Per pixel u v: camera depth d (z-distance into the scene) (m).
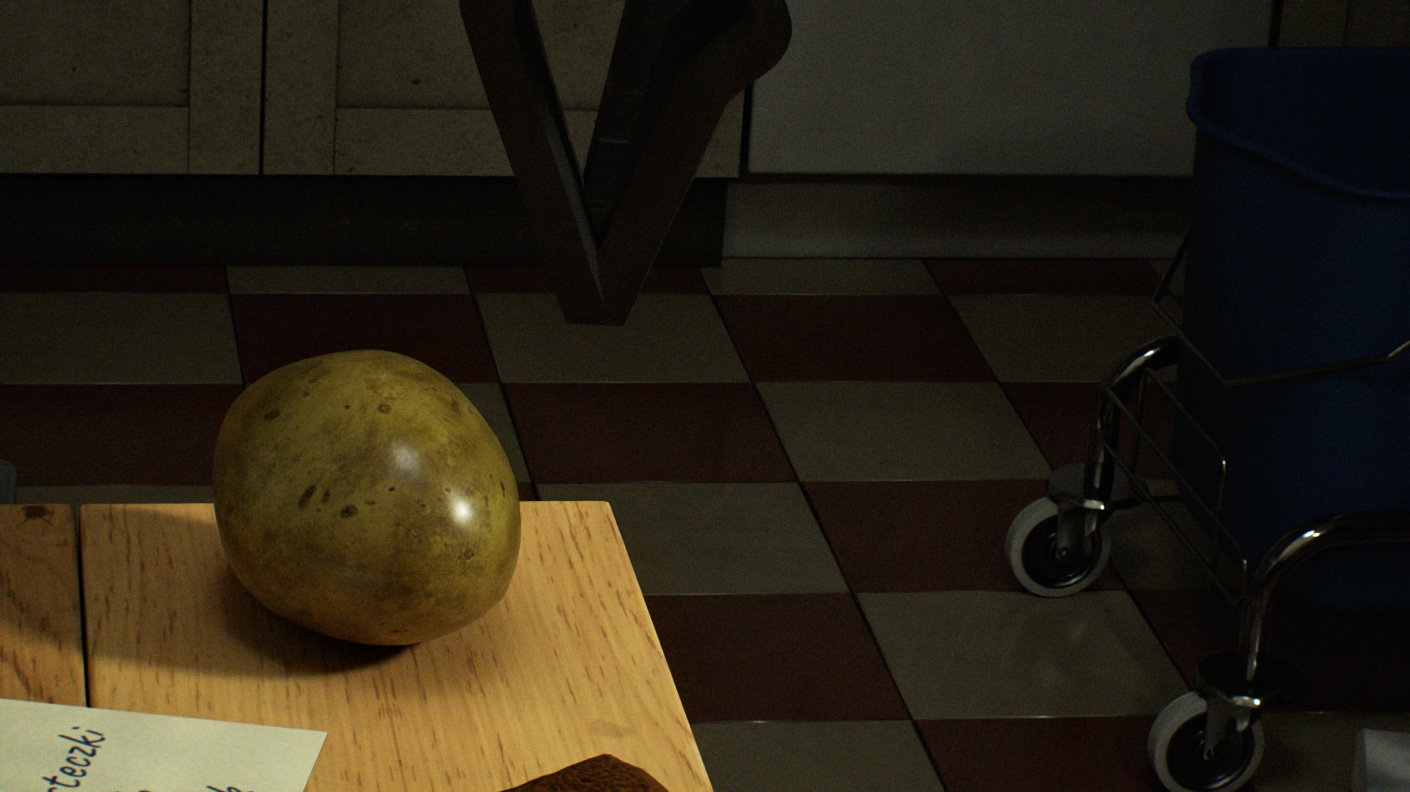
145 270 3.405
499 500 0.982
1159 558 2.974
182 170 3.326
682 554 2.927
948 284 3.497
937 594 2.890
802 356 3.314
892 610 2.859
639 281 0.700
